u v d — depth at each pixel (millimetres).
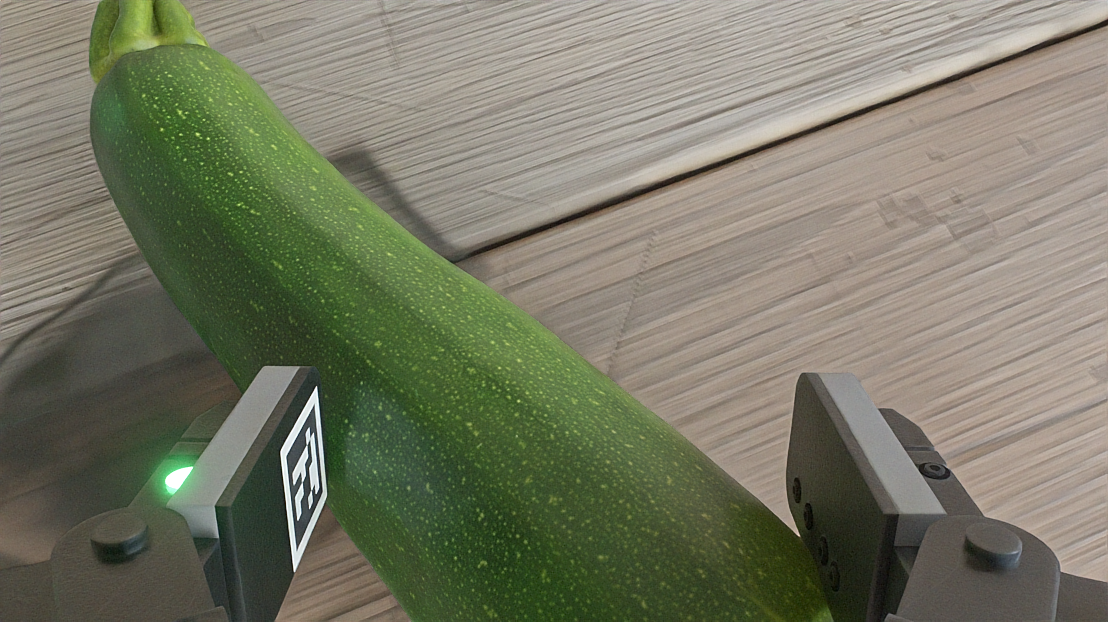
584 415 129
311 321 140
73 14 215
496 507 121
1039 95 203
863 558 102
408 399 130
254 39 211
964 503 105
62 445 174
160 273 159
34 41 212
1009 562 87
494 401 129
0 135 202
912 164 197
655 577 113
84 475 172
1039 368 179
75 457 174
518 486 121
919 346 181
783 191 194
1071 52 207
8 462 173
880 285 186
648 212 193
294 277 143
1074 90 203
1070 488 170
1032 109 201
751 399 177
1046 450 172
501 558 119
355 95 205
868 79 205
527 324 143
